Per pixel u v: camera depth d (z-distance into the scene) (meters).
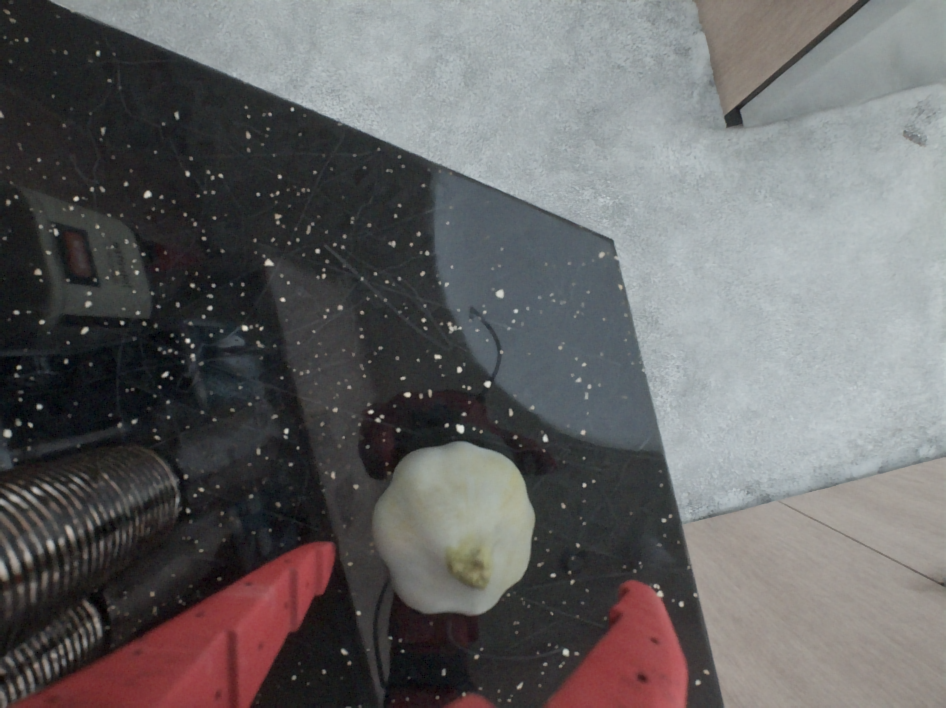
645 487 0.134
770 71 0.854
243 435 0.134
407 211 0.132
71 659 0.122
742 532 0.901
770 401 1.032
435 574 0.098
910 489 0.895
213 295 0.133
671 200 1.022
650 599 0.078
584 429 0.133
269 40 1.019
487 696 0.135
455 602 0.103
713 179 1.023
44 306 0.133
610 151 1.022
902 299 1.026
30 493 0.092
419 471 0.110
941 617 0.584
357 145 0.132
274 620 0.077
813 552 0.783
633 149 1.022
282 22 1.020
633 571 0.134
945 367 1.029
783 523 0.895
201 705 0.057
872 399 1.031
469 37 1.017
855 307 1.026
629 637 0.066
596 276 0.132
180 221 0.133
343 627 0.135
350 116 1.024
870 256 1.024
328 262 0.133
